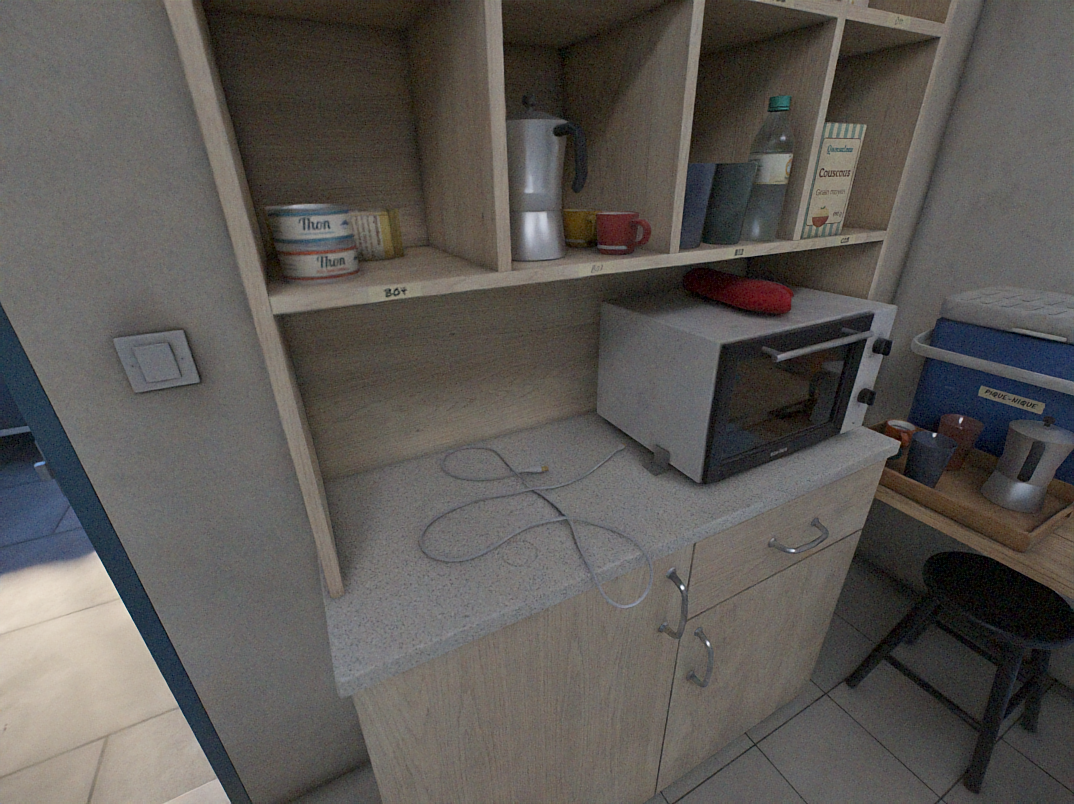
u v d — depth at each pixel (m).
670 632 0.828
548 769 0.851
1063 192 1.221
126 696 1.449
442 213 0.728
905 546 1.755
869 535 1.868
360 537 0.761
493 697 0.700
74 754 1.304
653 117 0.666
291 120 0.680
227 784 1.084
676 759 1.103
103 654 1.581
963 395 1.174
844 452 0.965
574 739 0.854
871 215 0.935
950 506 0.987
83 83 0.585
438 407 0.959
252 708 1.038
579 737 0.859
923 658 1.516
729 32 0.739
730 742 1.302
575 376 1.090
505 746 0.762
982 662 1.500
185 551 0.849
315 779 1.205
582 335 1.056
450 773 0.721
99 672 1.522
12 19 0.542
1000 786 1.198
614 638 0.791
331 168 0.724
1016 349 1.066
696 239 0.844
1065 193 1.218
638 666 0.862
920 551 1.713
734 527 0.836
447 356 0.926
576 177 0.595
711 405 0.783
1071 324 0.981
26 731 1.361
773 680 1.201
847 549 1.106
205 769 1.265
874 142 0.904
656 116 0.661
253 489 0.864
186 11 0.381
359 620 0.617
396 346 0.873
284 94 0.666
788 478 0.887
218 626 0.931
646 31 0.645
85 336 0.675
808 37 0.717
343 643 0.587
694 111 0.928
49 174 0.600
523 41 0.766
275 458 0.861
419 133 0.745
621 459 0.956
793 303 0.943
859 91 0.908
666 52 0.623
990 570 1.256
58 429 0.701
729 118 0.864
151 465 0.774
